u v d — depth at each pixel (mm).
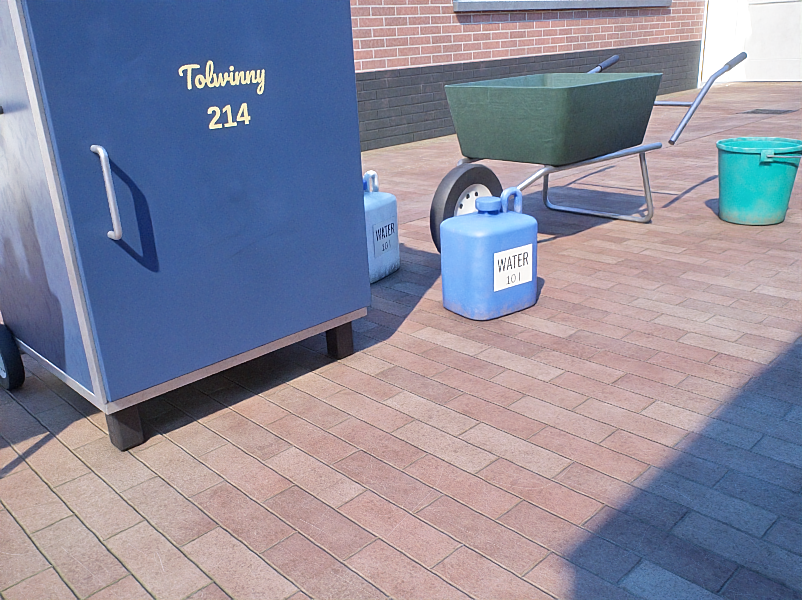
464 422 1386
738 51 8395
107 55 1125
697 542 1033
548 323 1831
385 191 3515
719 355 1604
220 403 1513
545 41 5912
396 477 1225
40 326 1423
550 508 1124
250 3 1276
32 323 1458
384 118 4869
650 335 1727
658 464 1221
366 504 1158
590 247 2441
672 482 1171
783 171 2493
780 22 8047
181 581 1013
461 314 1899
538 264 2295
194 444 1362
